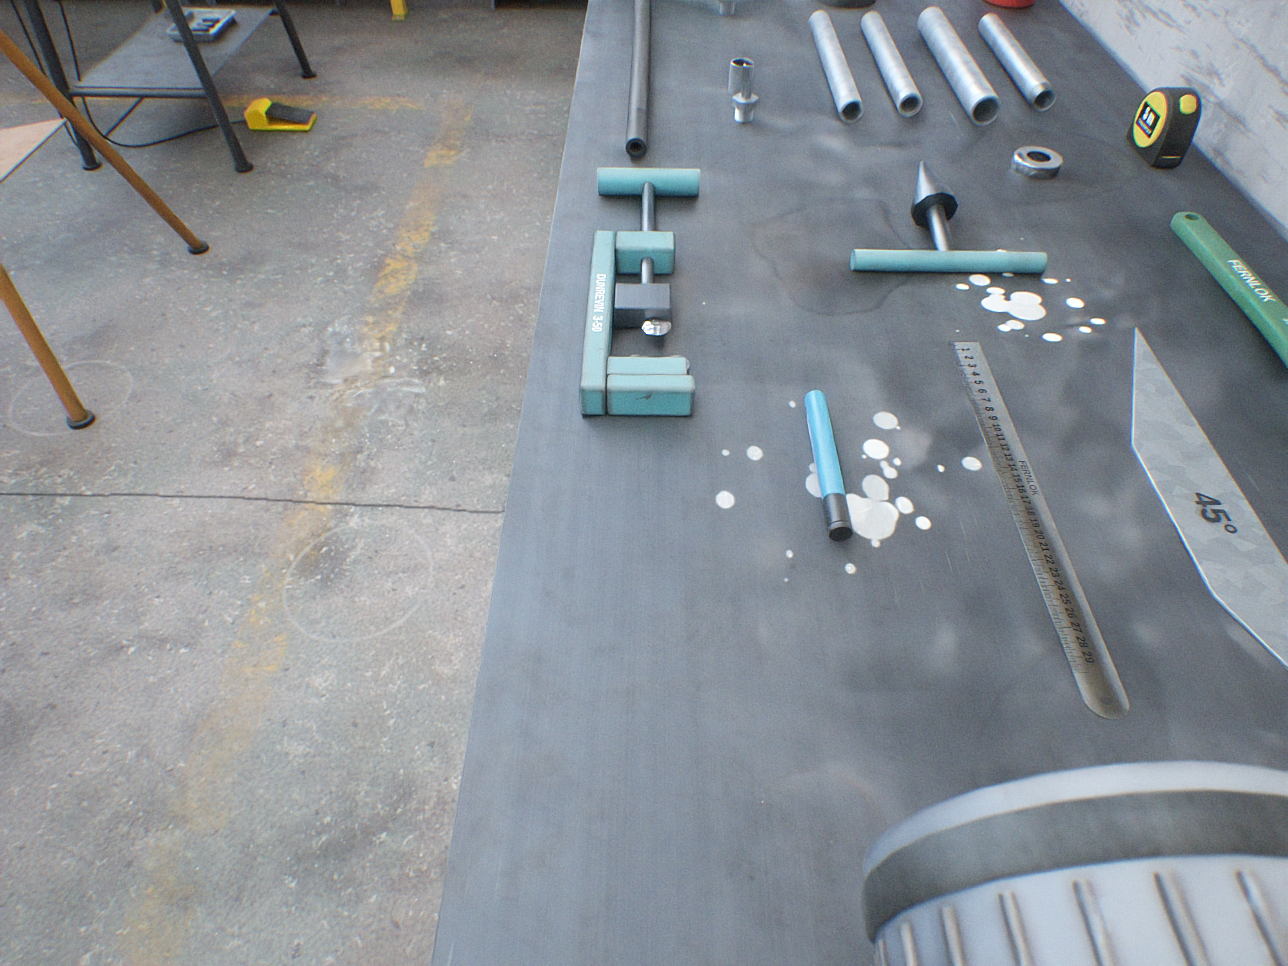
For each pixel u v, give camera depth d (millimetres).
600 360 596
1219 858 172
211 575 1530
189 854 1198
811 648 470
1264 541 523
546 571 504
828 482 537
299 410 1833
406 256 2251
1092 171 856
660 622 480
